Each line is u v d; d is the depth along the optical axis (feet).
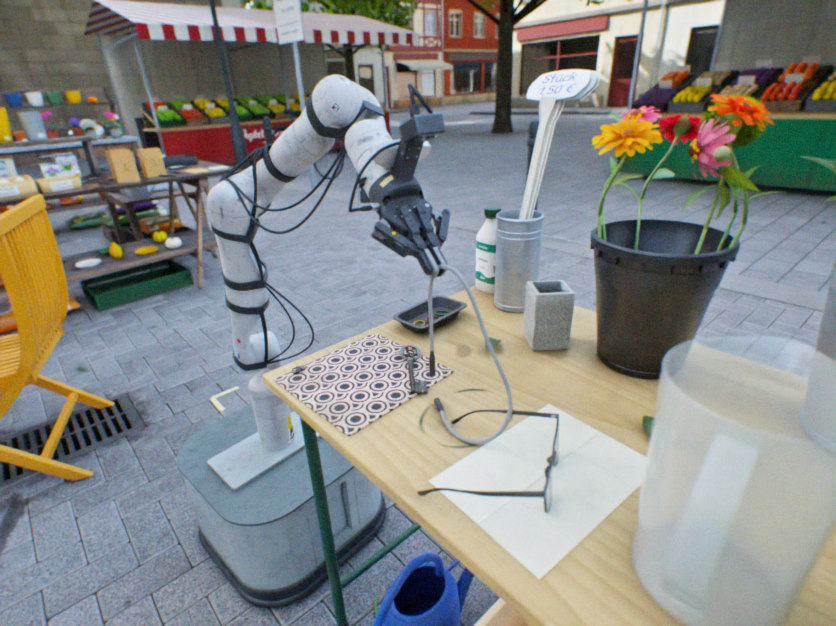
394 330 3.127
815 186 15.282
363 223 15.333
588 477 1.887
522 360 2.710
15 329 9.116
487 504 1.789
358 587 4.078
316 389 2.529
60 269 5.759
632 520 1.698
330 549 3.286
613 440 2.072
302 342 8.173
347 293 10.073
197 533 4.670
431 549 4.383
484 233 3.446
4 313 9.043
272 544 3.671
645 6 17.498
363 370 2.678
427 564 3.469
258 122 29.504
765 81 16.657
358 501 4.226
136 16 22.923
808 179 15.357
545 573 1.528
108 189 8.791
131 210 11.724
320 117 2.392
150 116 27.205
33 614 4.014
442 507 1.790
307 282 10.758
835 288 1.814
